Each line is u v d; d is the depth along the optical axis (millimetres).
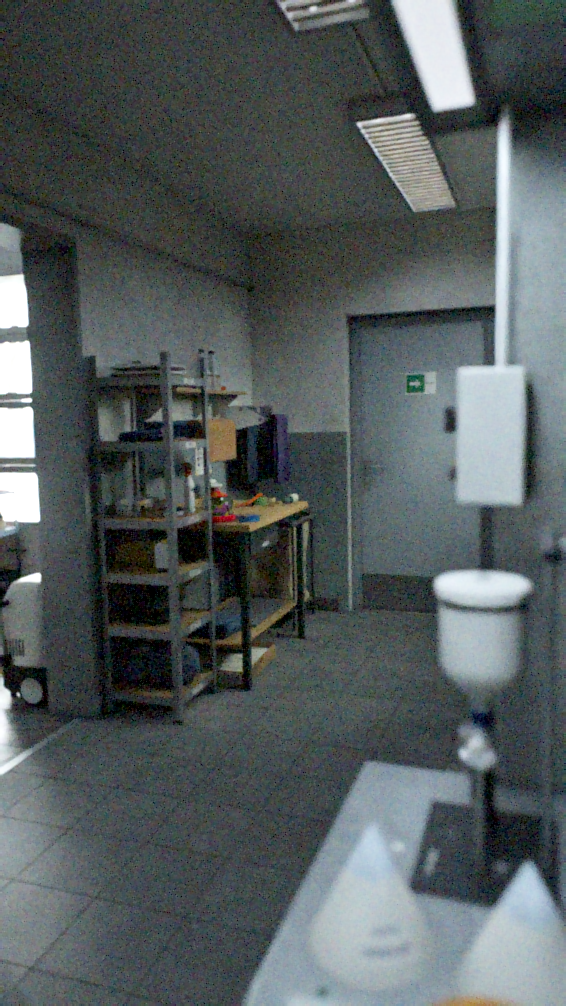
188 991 1909
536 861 893
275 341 5375
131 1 2343
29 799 2876
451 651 839
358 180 4167
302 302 5277
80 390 3434
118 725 3537
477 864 864
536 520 1022
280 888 2304
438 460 5203
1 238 3174
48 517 3563
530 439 1013
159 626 3590
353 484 5409
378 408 5300
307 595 5351
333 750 3224
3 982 1958
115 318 3720
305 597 5327
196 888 2314
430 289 4980
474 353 5043
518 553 1035
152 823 2684
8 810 2801
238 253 5190
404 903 745
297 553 4759
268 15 2438
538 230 981
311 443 5373
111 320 3686
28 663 3824
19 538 6251
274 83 2931
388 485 5339
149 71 2810
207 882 2342
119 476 3778
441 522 5245
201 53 2680
